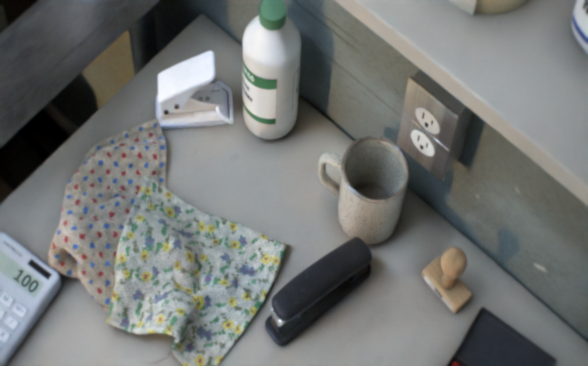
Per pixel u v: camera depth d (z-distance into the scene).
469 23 0.786
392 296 1.257
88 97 1.994
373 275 1.269
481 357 1.218
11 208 1.298
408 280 1.267
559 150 0.733
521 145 0.748
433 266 1.258
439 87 1.127
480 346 1.225
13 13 1.284
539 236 1.191
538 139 0.737
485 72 0.764
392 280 1.267
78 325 1.225
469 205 1.261
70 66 1.306
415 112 1.158
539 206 1.158
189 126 1.362
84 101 2.023
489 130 1.146
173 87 1.317
